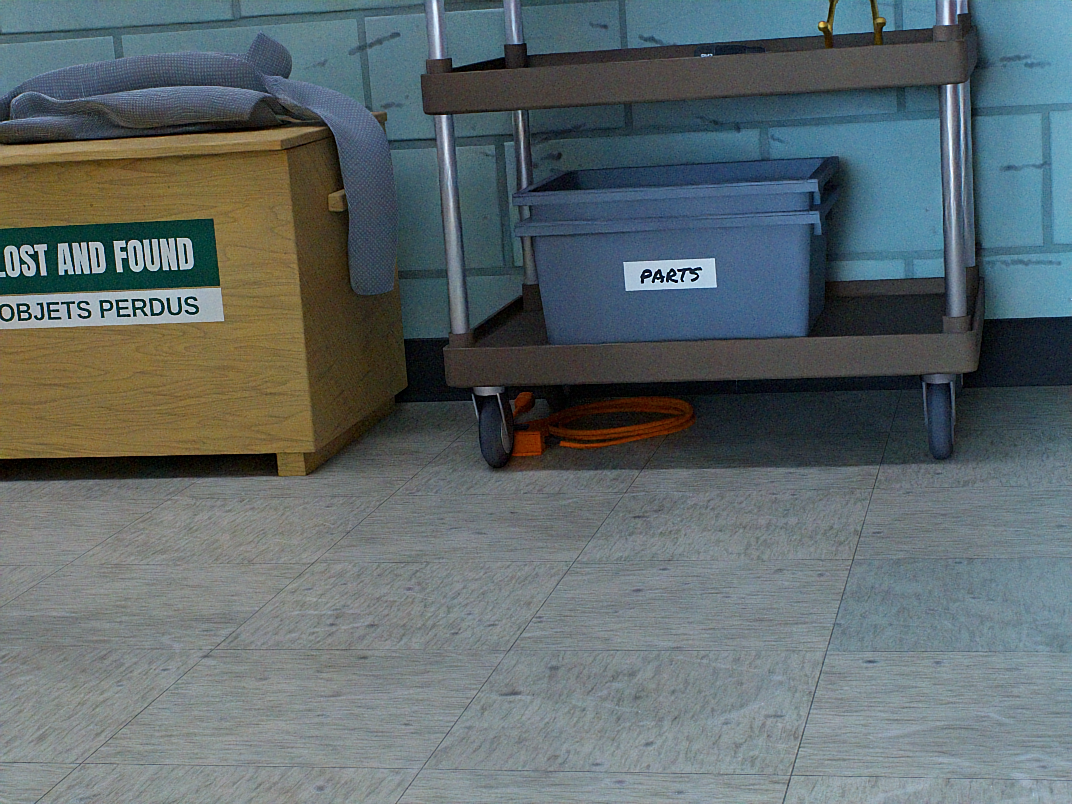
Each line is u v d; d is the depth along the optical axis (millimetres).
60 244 2815
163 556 2458
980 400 2973
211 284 2778
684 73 2559
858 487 2537
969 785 1610
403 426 3089
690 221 2677
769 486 2574
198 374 2810
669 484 2621
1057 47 2944
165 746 1825
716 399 3115
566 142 3131
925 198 3028
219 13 3211
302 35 3190
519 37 3030
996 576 2138
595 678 1918
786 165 2916
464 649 2030
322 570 2347
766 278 2690
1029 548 2228
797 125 3050
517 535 2433
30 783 1762
